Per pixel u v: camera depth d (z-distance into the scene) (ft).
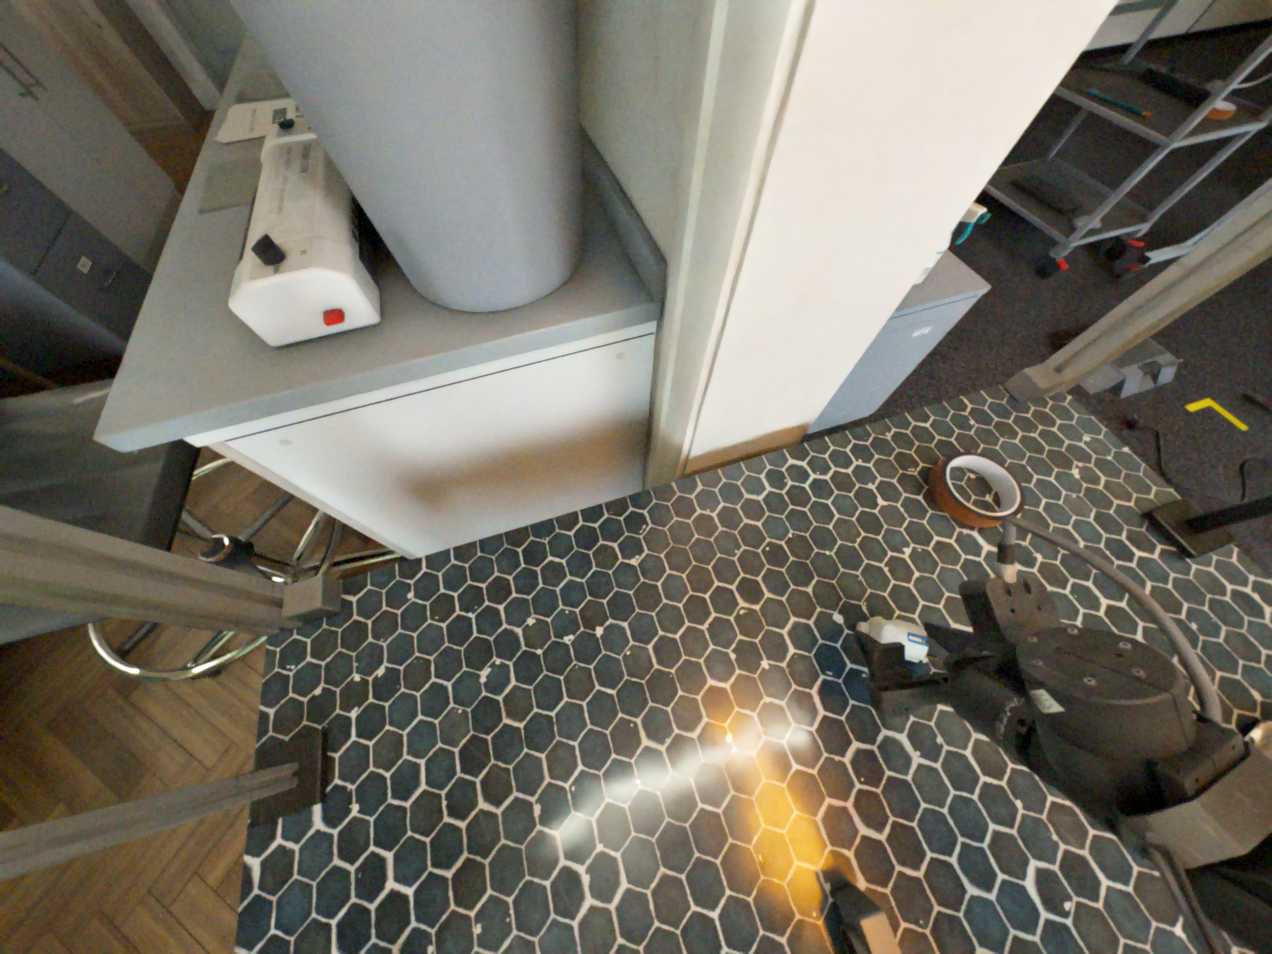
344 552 4.143
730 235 0.935
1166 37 10.002
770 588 1.490
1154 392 4.933
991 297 5.806
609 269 1.664
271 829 1.183
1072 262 6.150
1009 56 0.762
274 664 1.397
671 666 1.371
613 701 1.324
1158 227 6.537
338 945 1.065
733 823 1.170
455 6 0.834
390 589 1.515
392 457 1.896
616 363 1.834
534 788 1.218
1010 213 6.798
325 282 1.320
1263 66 9.493
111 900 2.909
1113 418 4.760
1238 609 1.423
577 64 1.173
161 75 8.265
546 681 1.356
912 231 1.072
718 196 0.910
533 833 1.167
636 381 1.992
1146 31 5.244
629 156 1.509
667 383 1.628
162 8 8.100
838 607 1.453
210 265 1.729
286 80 0.991
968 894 1.089
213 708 3.486
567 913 1.086
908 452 1.758
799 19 0.630
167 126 8.636
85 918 2.865
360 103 0.949
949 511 1.601
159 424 1.331
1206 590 1.456
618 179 1.701
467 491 2.370
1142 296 1.499
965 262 6.196
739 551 1.560
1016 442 1.773
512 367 1.648
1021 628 0.920
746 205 0.875
